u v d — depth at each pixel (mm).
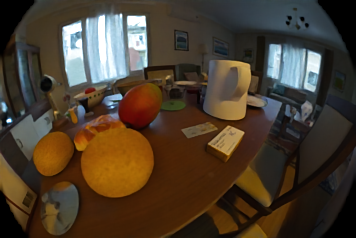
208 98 321
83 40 1105
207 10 1832
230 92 262
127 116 218
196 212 101
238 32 2924
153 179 148
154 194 126
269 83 2842
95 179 91
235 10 1521
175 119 317
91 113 378
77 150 192
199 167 166
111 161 105
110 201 107
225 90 266
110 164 103
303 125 783
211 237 427
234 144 180
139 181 117
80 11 716
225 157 165
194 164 172
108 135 132
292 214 329
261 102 428
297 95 1861
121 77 1922
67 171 134
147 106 223
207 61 2957
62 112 1378
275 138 1258
